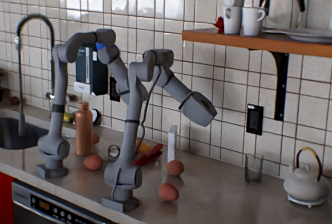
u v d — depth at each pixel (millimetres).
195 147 2407
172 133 2239
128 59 2597
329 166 1998
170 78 2096
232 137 2263
